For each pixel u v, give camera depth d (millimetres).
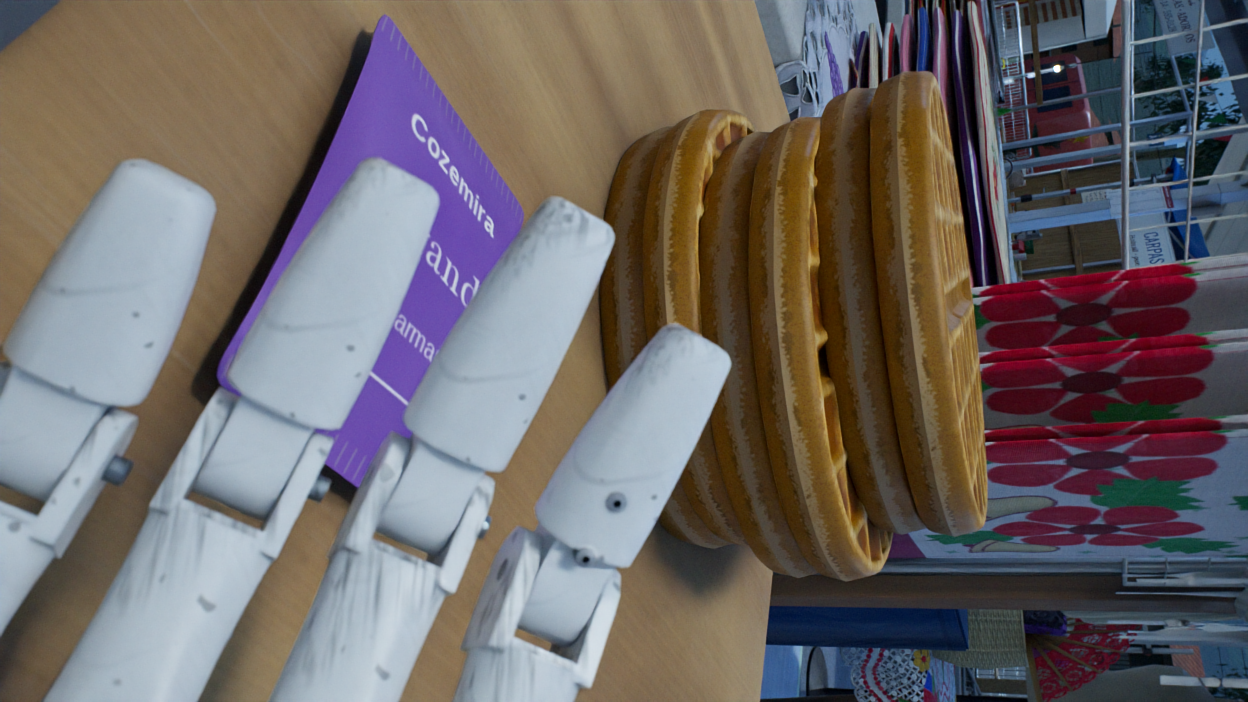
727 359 112
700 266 302
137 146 156
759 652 447
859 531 316
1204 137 6756
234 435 102
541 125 292
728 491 307
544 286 106
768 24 808
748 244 299
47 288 91
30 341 91
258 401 100
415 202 100
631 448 110
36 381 93
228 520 99
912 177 284
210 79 172
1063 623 1912
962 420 300
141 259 92
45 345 91
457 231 218
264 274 179
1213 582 1107
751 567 449
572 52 318
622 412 111
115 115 153
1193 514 750
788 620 1788
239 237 175
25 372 92
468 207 225
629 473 111
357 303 100
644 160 338
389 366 191
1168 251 6344
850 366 294
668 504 332
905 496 316
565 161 305
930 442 287
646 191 326
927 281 276
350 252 99
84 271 91
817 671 3647
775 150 310
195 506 98
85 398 93
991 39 2565
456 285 214
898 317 280
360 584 103
